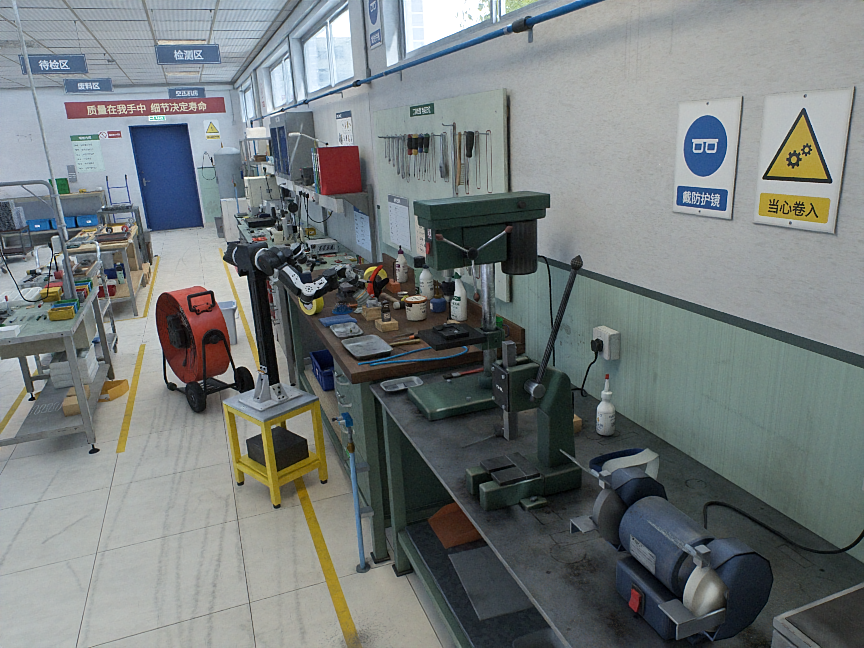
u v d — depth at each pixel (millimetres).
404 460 2585
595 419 1979
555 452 1590
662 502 1193
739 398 1540
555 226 2214
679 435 1767
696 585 1014
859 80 1155
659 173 1684
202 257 9885
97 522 3011
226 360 4311
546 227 2272
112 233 7005
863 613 899
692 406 1700
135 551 2779
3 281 8874
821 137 1235
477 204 1918
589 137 1950
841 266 1242
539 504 1535
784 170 1323
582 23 1897
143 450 3701
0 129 11751
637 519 1176
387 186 3915
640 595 1161
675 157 1613
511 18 2277
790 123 1293
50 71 6013
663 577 1102
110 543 2845
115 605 2457
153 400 4421
